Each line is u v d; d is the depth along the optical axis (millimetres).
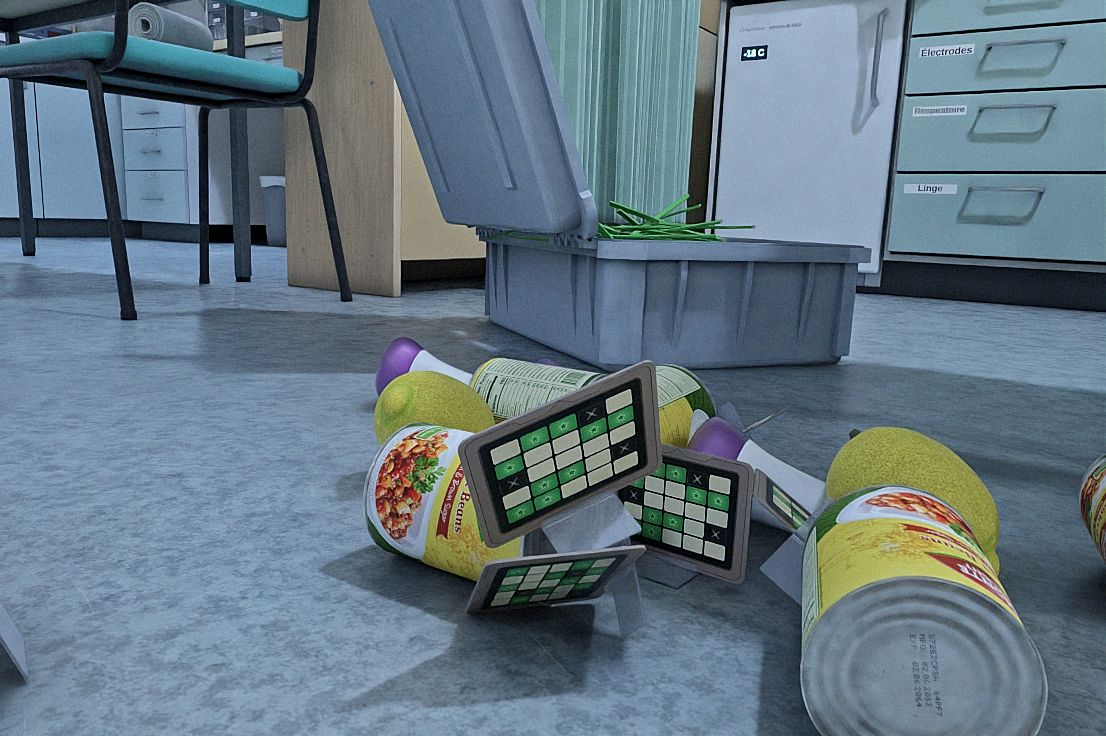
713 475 430
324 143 1844
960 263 2195
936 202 2188
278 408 772
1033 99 2036
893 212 2252
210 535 471
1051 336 1536
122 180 4103
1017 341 1447
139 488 543
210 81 1532
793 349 1097
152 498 526
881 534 308
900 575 270
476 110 1013
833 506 365
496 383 622
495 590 356
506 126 943
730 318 1048
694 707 322
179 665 338
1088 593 437
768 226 2464
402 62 1205
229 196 3942
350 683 329
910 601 269
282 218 3793
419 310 1574
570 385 593
